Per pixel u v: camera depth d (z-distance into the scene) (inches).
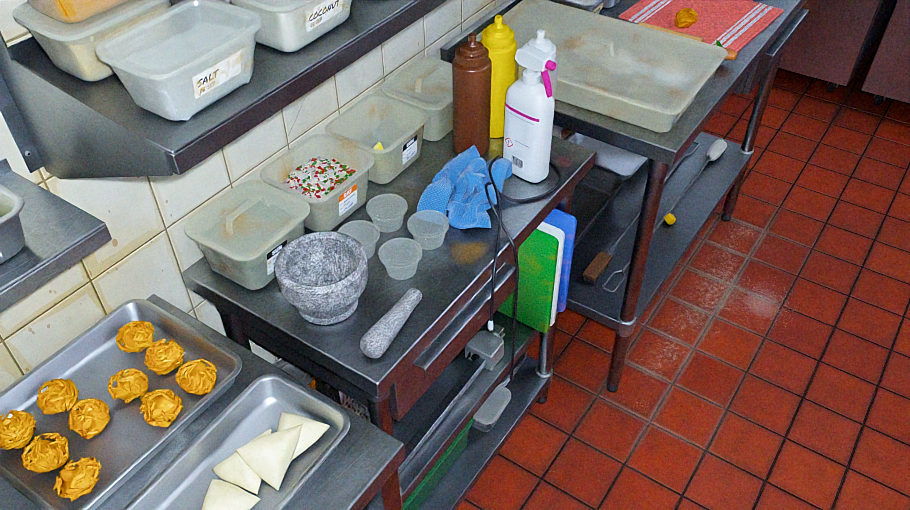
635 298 78.94
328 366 50.91
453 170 60.70
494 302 61.14
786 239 108.36
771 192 115.72
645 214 71.52
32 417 45.79
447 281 54.92
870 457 83.40
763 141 125.11
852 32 122.45
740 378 90.99
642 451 83.99
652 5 83.28
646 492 80.50
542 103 57.93
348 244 51.92
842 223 110.57
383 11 45.30
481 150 65.13
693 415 87.30
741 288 101.55
